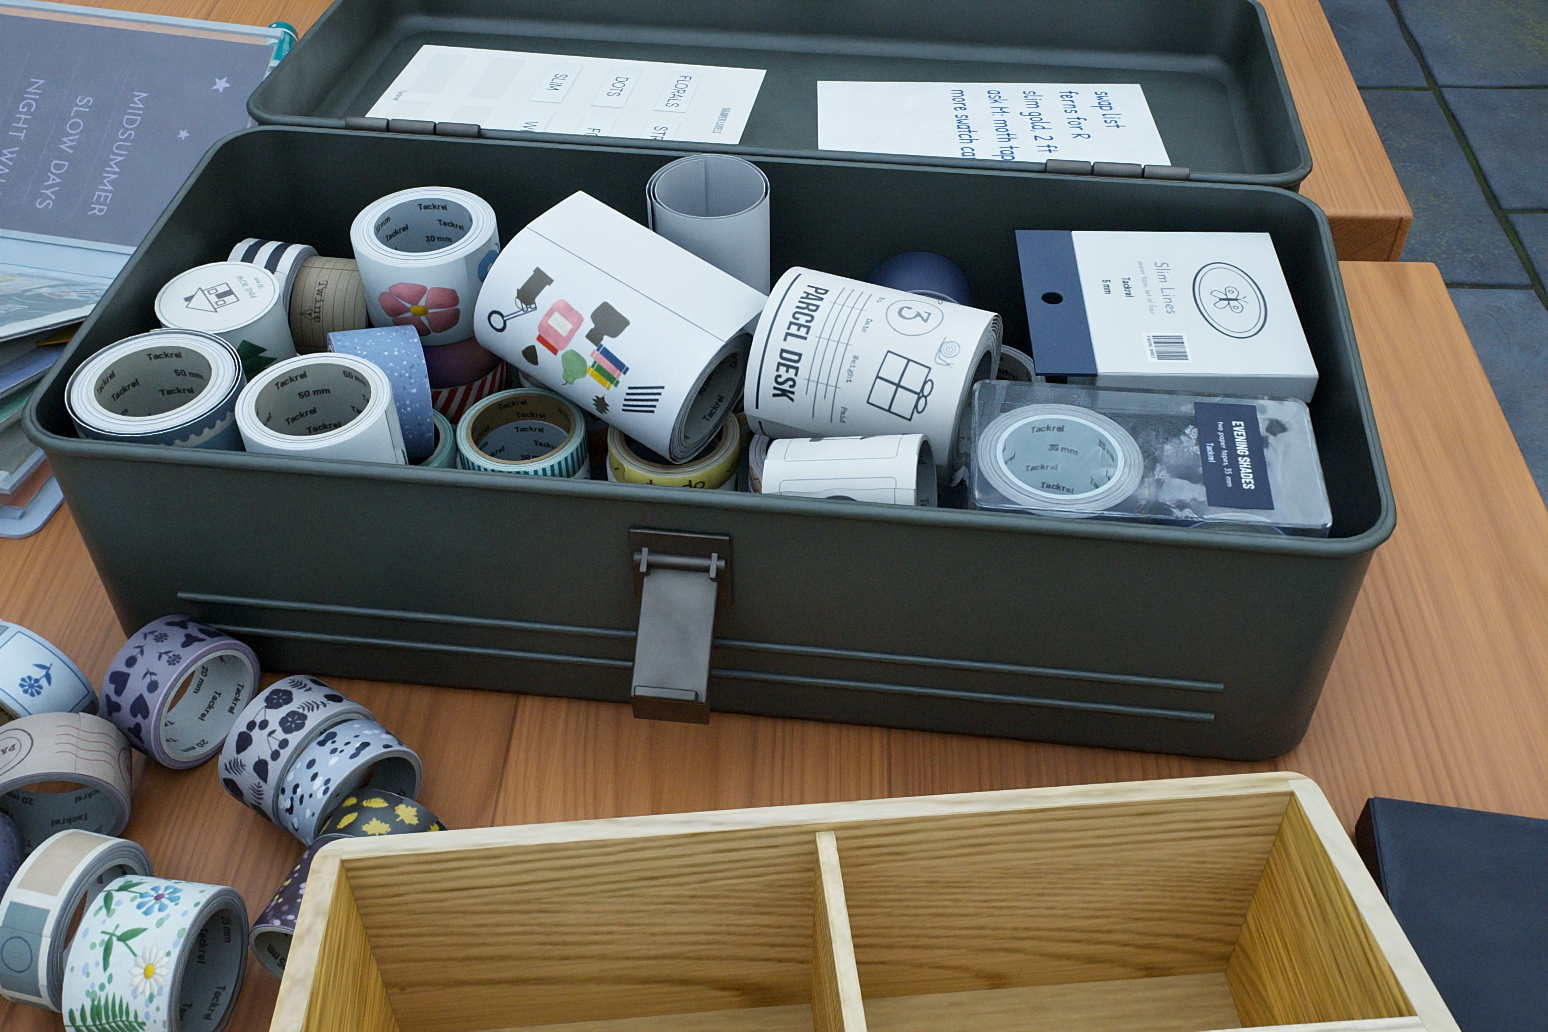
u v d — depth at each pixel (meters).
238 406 0.410
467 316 0.482
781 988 0.370
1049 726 0.431
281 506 0.406
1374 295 0.592
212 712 0.444
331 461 0.393
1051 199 0.491
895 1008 0.375
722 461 0.462
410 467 0.391
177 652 0.417
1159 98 0.600
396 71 0.614
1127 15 0.614
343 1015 0.313
